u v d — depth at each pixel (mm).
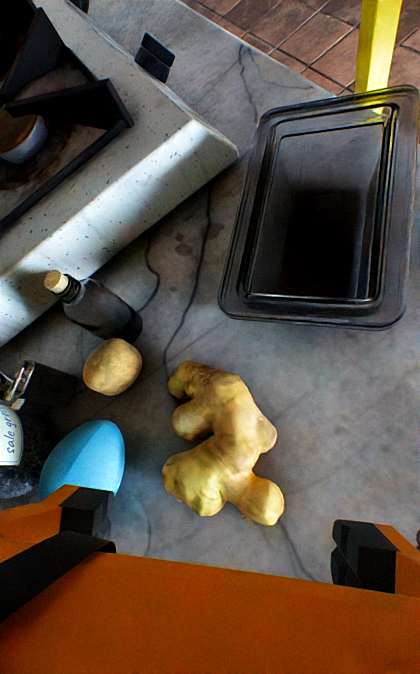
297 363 265
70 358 346
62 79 382
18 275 309
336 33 1583
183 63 445
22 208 313
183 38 463
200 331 304
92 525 84
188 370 267
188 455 242
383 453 226
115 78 345
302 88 358
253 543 235
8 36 459
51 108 308
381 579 80
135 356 286
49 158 334
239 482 226
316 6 1688
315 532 225
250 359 280
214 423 241
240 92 389
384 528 91
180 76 438
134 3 538
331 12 1638
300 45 1640
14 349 378
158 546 256
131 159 294
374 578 80
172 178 315
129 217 323
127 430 297
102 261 346
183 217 356
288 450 247
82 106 298
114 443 258
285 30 1712
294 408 255
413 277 256
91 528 84
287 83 368
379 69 516
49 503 85
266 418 245
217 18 1942
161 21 495
